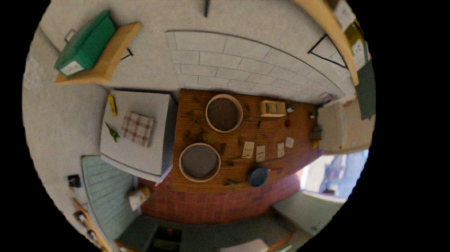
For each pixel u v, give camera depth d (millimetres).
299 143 479
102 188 400
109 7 118
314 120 538
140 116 525
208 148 485
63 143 183
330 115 362
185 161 451
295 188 928
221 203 994
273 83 425
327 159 990
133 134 488
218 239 438
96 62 143
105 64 140
